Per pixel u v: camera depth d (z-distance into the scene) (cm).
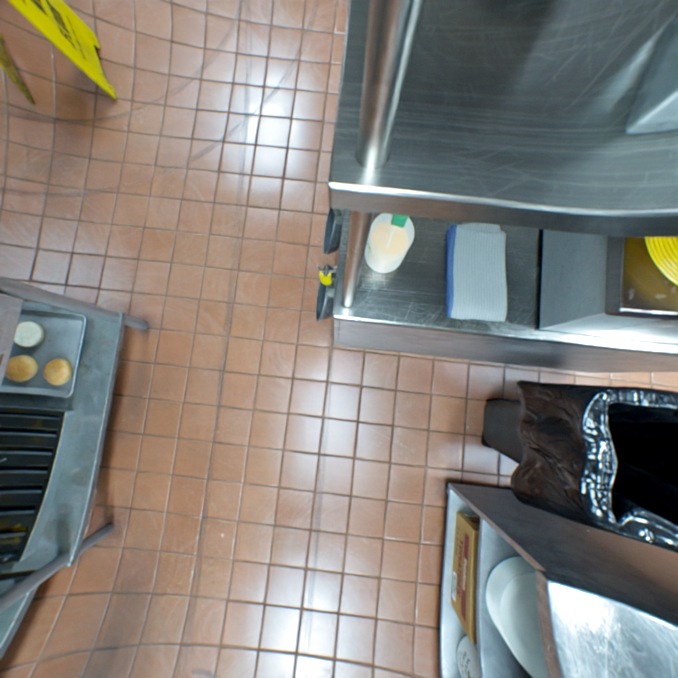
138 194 185.5
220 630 162.0
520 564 110.9
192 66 193.2
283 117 189.8
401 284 86.8
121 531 166.9
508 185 29.9
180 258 181.4
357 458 169.8
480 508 122.5
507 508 125.9
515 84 30.9
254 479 169.0
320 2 196.5
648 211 29.6
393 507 167.1
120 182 186.2
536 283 86.6
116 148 188.5
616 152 30.1
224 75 192.6
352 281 63.9
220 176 186.1
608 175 29.9
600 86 30.7
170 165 187.1
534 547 95.0
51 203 185.2
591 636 77.4
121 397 173.8
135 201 185.0
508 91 30.9
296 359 175.2
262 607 162.7
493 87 30.9
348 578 163.7
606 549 106.0
